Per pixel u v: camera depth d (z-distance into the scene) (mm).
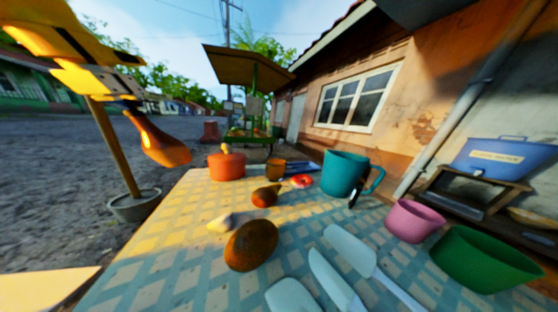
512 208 709
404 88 1232
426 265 201
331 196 369
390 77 1409
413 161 1174
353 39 1750
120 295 133
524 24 691
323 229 249
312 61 2660
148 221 223
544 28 676
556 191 654
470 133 890
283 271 171
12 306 167
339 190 351
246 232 165
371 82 1603
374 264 181
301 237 226
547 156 577
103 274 148
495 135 805
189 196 301
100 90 226
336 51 2040
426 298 160
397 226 246
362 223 277
